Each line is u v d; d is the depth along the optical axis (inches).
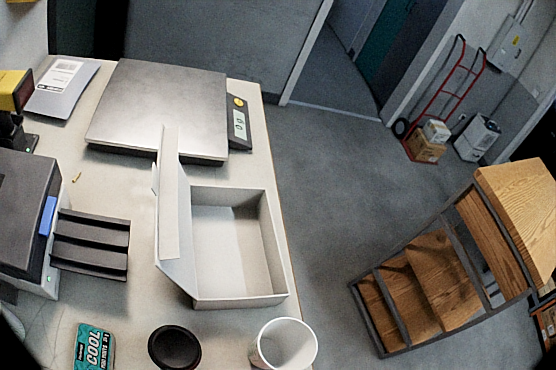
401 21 112.39
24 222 9.97
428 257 47.56
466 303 42.12
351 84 126.12
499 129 111.00
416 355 49.99
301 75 115.56
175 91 26.27
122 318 13.38
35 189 11.42
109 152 21.13
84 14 52.07
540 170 48.06
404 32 110.43
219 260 18.70
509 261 29.79
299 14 75.28
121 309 13.75
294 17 75.71
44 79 20.81
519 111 103.78
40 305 10.99
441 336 36.66
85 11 52.10
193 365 10.19
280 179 74.68
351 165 88.22
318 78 118.84
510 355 52.50
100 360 10.30
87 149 20.35
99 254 13.47
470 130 115.01
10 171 11.10
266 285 18.58
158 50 74.71
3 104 12.35
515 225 28.94
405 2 110.04
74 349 9.94
